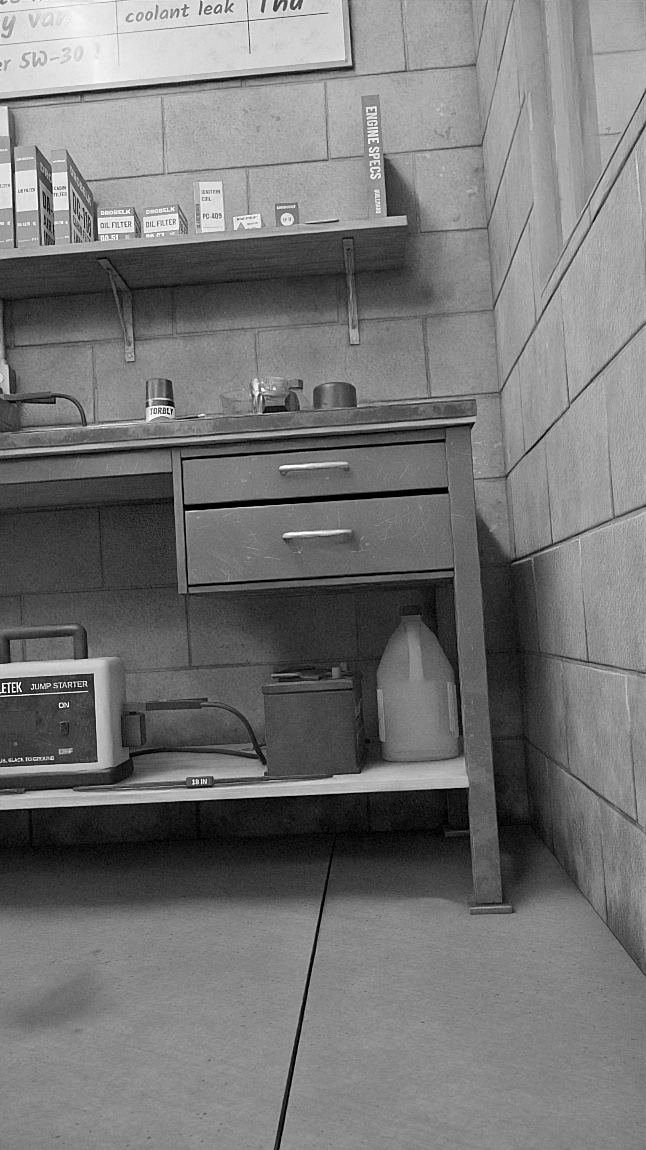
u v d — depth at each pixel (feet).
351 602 6.795
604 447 3.899
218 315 6.979
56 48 7.131
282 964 4.184
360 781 4.842
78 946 4.591
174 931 4.735
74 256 6.332
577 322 4.242
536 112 5.076
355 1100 2.958
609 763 4.150
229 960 4.274
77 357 7.030
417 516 4.909
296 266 6.739
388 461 4.935
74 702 5.170
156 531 6.917
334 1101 2.960
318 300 6.938
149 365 6.991
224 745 6.673
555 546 5.111
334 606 6.802
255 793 4.868
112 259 6.421
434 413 4.842
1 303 7.016
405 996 3.750
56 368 7.036
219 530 4.971
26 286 6.818
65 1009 3.820
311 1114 2.889
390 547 4.909
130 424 4.947
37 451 4.978
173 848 6.555
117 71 7.090
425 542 4.899
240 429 4.902
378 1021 3.531
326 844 6.407
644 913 3.727
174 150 7.073
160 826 6.792
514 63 5.389
